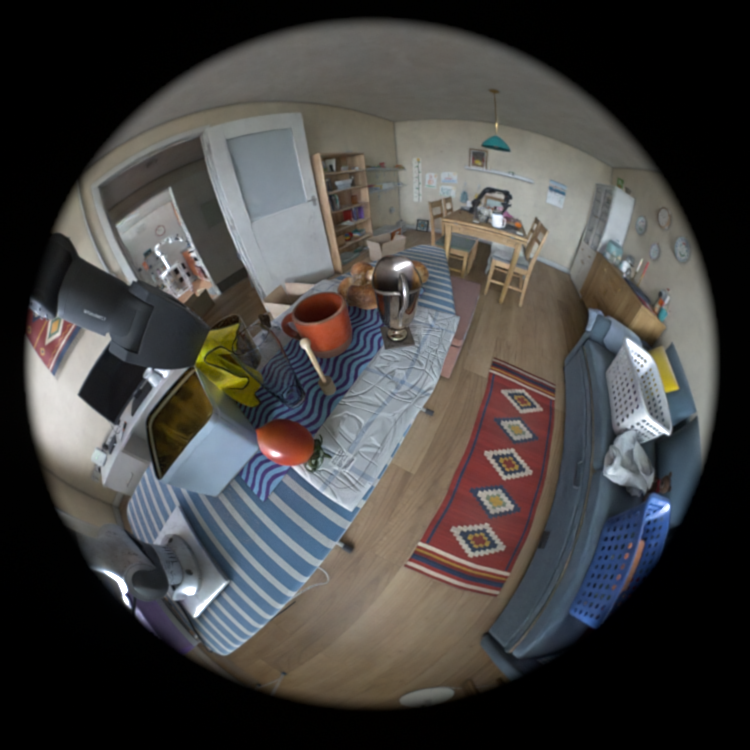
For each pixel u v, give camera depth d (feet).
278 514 0.631
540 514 2.240
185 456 0.482
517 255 4.440
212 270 7.735
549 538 1.648
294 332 1.162
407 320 0.953
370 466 0.744
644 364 1.529
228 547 0.507
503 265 5.159
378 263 0.895
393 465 3.342
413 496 2.957
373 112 4.698
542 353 4.472
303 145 3.737
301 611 1.592
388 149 7.308
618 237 2.946
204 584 0.324
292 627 1.294
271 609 0.339
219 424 0.586
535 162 4.497
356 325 1.268
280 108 2.498
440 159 7.195
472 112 3.468
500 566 1.837
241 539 0.543
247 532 0.568
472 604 1.471
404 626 1.379
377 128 5.831
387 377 1.005
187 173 3.927
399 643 1.099
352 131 5.086
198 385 0.811
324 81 1.697
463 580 1.837
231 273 8.683
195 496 0.642
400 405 0.901
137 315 0.373
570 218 5.444
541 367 4.205
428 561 2.186
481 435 3.444
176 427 0.745
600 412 1.974
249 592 0.377
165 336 0.498
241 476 0.725
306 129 3.758
